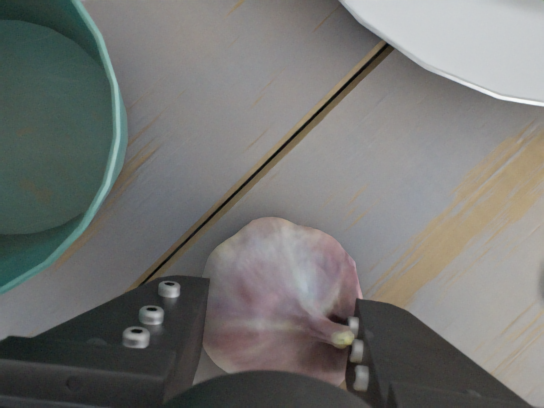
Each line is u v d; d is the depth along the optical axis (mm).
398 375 177
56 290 259
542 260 271
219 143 260
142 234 260
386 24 236
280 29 259
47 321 259
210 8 256
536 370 273
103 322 186
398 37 236
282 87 260
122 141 191
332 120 262
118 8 254
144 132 257
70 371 145
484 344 271
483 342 271
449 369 185
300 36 259
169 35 256
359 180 264
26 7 228
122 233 259
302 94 261
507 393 177
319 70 261
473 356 271
